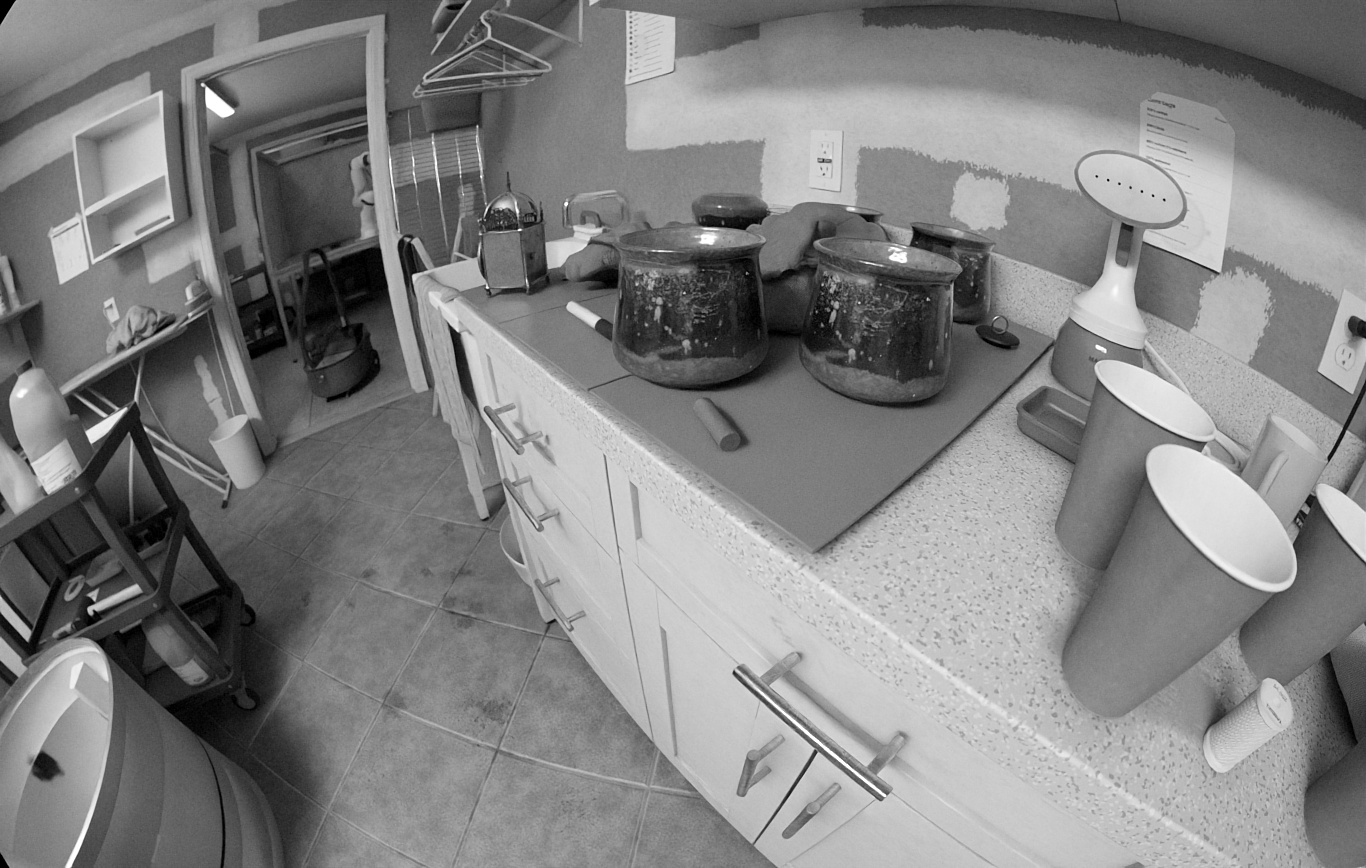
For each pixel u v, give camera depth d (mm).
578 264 592
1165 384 197
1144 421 165
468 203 2136
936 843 253
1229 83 179
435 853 637
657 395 376
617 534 514
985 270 505
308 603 1169
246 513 1493
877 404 365
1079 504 220
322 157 3177
